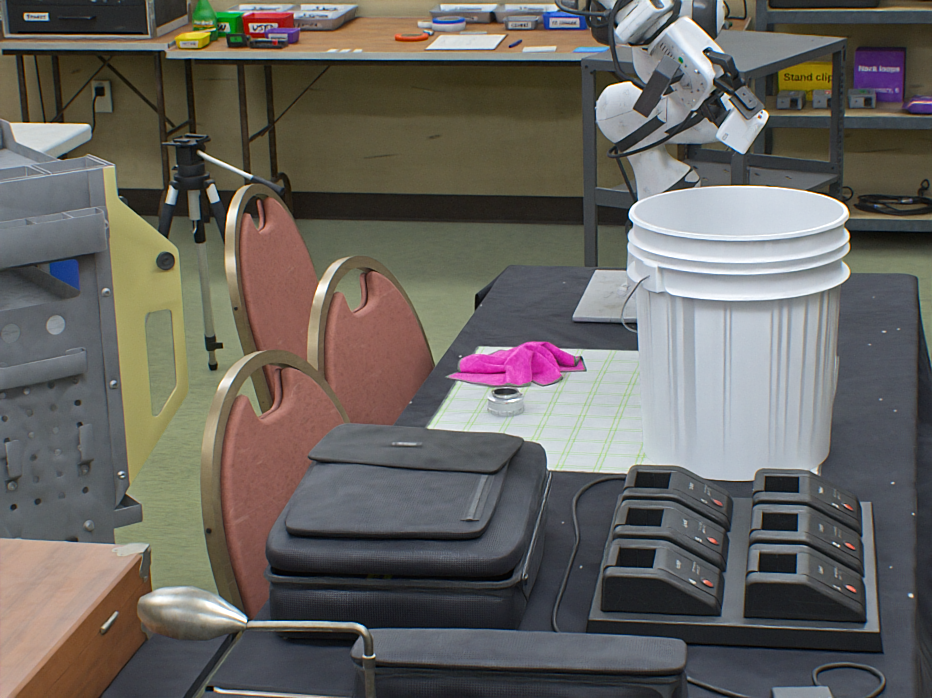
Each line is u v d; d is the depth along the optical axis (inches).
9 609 89.61
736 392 111.88
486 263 272.72
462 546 93.56
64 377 145.35
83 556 94.98
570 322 143.74
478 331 142.26
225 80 295.83
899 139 278.66
